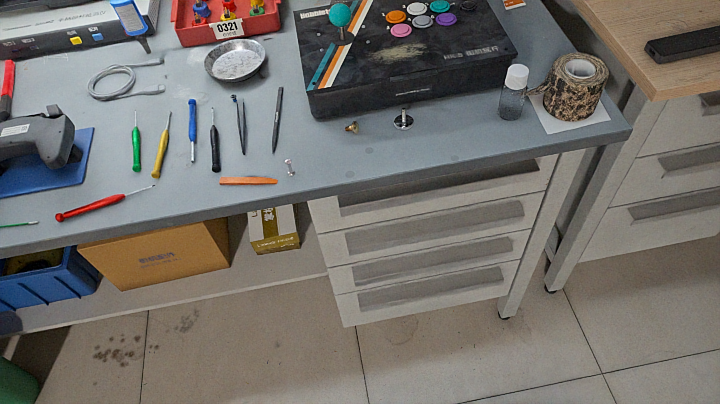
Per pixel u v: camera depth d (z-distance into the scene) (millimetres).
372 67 734
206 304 1463
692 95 813
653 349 1279
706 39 758
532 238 1004
